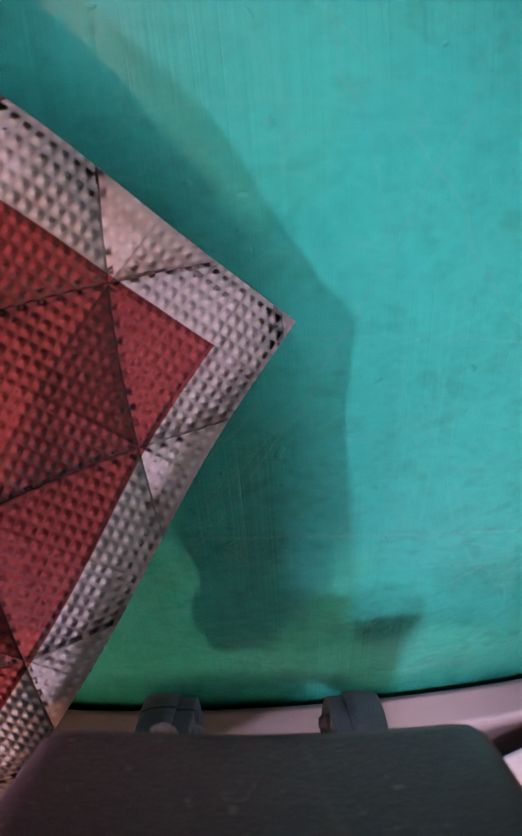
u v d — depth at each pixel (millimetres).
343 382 109
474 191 86
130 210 73
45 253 70
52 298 73
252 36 73
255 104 79
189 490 125
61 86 76
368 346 104
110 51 74
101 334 78
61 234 70
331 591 147
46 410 78
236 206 89
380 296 98
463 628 161
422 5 69
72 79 76
